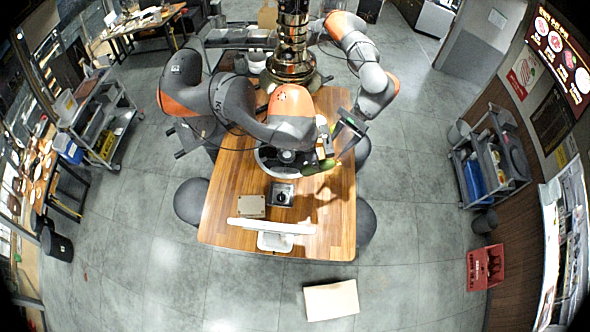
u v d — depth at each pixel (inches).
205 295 55.56
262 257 63.50
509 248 50.99
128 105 91.06
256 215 39.72
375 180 78.96
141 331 43.96
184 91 22.65
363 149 64.31
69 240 52.37
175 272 57.89
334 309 53.53
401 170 81.75
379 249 66.24
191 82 23.54
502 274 48.58
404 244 67.12
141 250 59.57
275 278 60.47
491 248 60.57
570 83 16.98
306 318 54.52
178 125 50.09
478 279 52.62
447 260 63.62
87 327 34.11
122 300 48.38
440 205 74.81
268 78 30.51
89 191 66.90
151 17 87.39
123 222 63.38
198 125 45.31
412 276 61.32
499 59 96.29
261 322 53.04
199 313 52.21
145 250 59.85
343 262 63.92
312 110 22.37
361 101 29.42
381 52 124.46
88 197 65.48
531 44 34.93
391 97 28.24
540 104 39.42
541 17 20.33
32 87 36.26
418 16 136.75
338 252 39.28
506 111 57.95
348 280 59.32
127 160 76.32
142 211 66.64
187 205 52.43
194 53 23.35
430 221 71.45
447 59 113.64
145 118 87.85
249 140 50.63
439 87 112.91
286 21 22.25
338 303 54.51
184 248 62.33
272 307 55.79
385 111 97.12
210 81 21.87
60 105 38.41
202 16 125.60
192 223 50.65
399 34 143.67
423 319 52.89
